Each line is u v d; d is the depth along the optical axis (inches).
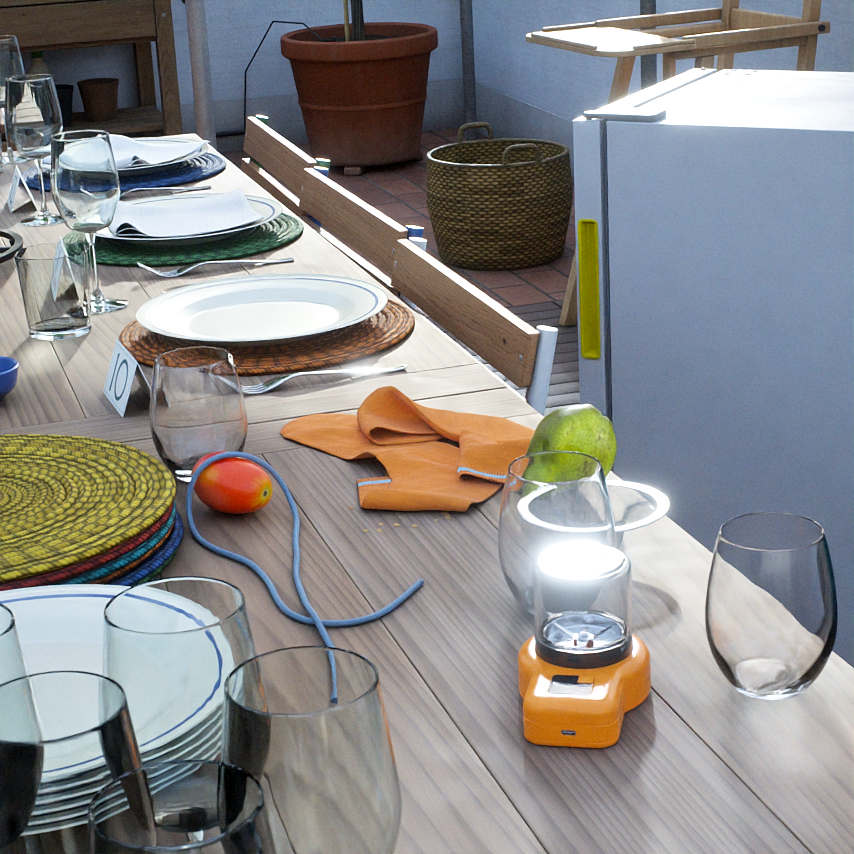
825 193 97.24
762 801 42.09
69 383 74.93
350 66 256.71
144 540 54.65
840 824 40.98
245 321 80.11
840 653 104.87
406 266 88.92
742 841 40.52
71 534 53.94
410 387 72.16
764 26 175.64
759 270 100.20
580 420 59.27
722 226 100.41
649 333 104.31
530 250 208.12
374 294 81.15
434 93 293.40
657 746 44.65
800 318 99.95
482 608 52.56
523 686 46.92
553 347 74.65
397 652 50.15
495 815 42.01
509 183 204.49
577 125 102.50
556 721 44.57
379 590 54.07
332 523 59.18
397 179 259.75
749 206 99.36
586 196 103.55
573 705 44.46
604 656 46.03
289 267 91.24
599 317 105.35
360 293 81.77
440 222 209.60
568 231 225.19
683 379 104.21
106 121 265.05
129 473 58.86
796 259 99.06
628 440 106.96
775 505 103.95
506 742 45.18
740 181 99.17
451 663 49.37
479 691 47.78
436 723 46.26
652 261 102.90
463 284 81.90
